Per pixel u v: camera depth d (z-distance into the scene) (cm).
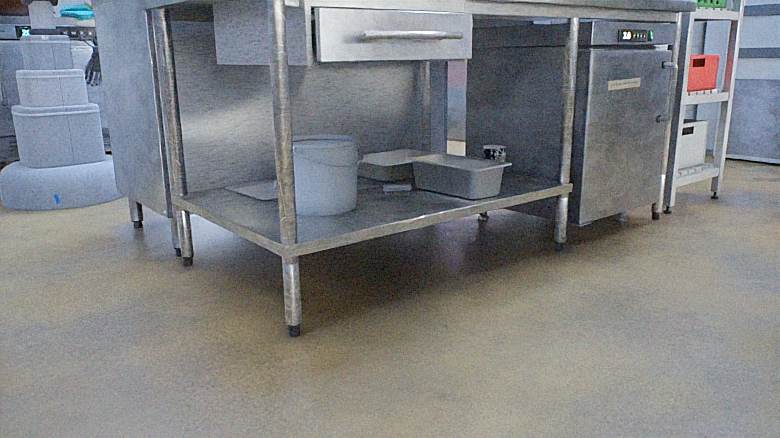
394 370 136.9
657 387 128.6
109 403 125.4
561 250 216.9
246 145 220.3
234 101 214.4
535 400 124.4
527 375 134.0
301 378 134.1
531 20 282.4
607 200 225.9
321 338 152.9
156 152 205.2
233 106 214.5
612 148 221.2
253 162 223.3
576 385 129.8
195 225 256.7
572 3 188.9
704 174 277.1
